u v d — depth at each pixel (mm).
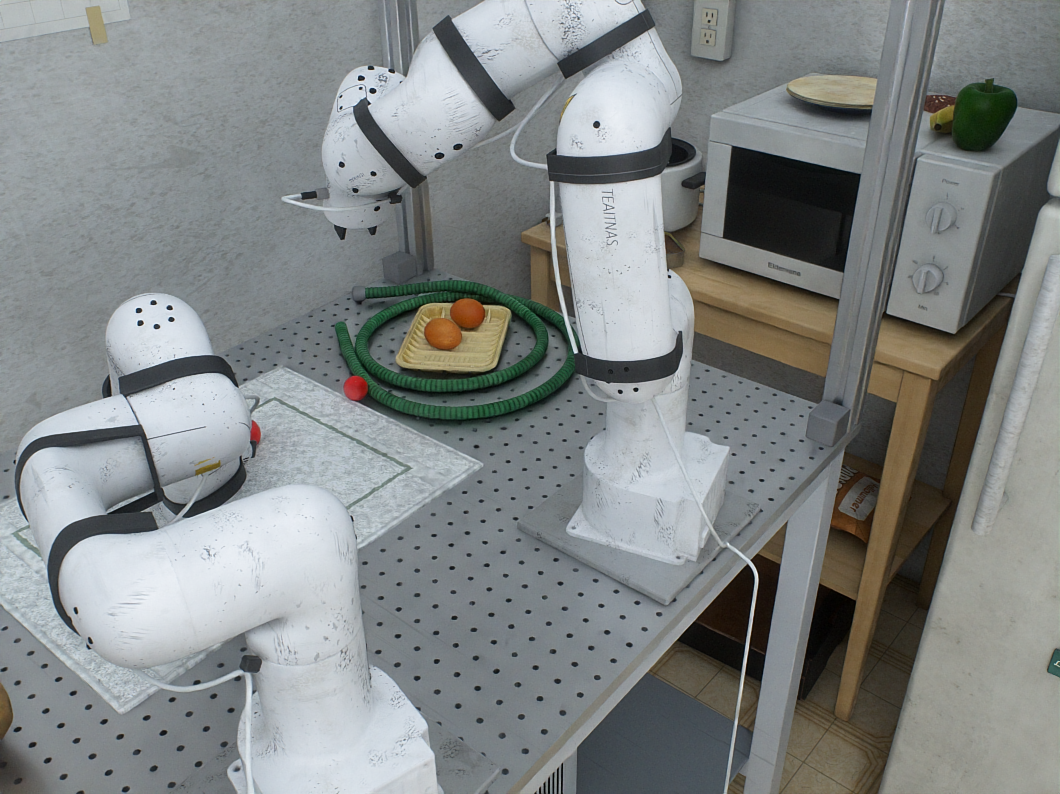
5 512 1083
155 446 743
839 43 1835
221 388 776
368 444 1187
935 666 1326
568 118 735
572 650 906
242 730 729
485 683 874
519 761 804
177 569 580
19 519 1072
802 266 1627
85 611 573
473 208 1882
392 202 944
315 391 1292
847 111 1601
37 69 1196
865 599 1732
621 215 746
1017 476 1137
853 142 1492
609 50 780
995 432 1133
